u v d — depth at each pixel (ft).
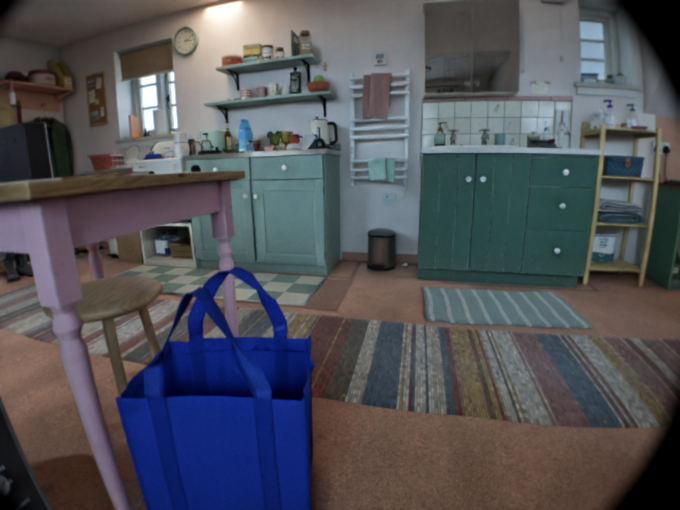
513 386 3.793
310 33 8.360
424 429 3.255
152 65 10.001
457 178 6.830
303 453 1.952
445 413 3.452
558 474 2.559
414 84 8.003
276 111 9.089
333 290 7.164
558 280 6.880
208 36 9.092
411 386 3.922
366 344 4.912
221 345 2.607
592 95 6.947
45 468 2.687
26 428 3.163
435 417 3.412
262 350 2.612
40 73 9.452
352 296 6.802
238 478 2.011
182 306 1.699
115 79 10.241
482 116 7.731
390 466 2.838
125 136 10.884
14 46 8.993
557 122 7.259
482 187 6.734
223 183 3.116
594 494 2.277
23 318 5.900
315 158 7.497
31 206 1.484
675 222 6.090
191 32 9.141
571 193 6.276
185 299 1.688
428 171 6.952
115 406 3.633
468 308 6.016
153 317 5.989
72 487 2.532
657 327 4.828
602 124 6.173
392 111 8.293
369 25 7.940
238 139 9.040
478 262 7.098
